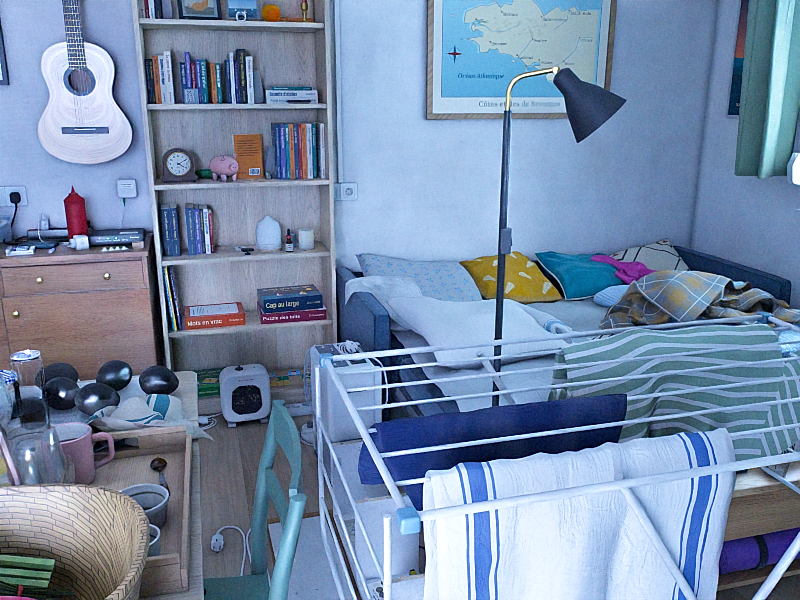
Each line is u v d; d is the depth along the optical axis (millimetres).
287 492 2628
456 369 2583
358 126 3381
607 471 979
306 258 3457
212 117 3170
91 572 865
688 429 1437
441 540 923
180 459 1341
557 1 3470
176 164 3010
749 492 1849
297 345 3563
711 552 1061
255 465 2819
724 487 1030
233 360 3495
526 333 2658
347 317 3212
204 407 3261
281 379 3439
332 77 3289
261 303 3289
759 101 3211
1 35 2879
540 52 3516
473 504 868
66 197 2911
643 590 1044
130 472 1295
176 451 1368
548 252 3742
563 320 3176
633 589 1048
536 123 3617
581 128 1808
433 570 1004
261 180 3109
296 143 3123
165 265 3124
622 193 3858
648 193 3901
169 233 3100
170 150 2994
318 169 3260
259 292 3334
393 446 1065
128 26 3010
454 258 3695
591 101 1782
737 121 3641
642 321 2929
